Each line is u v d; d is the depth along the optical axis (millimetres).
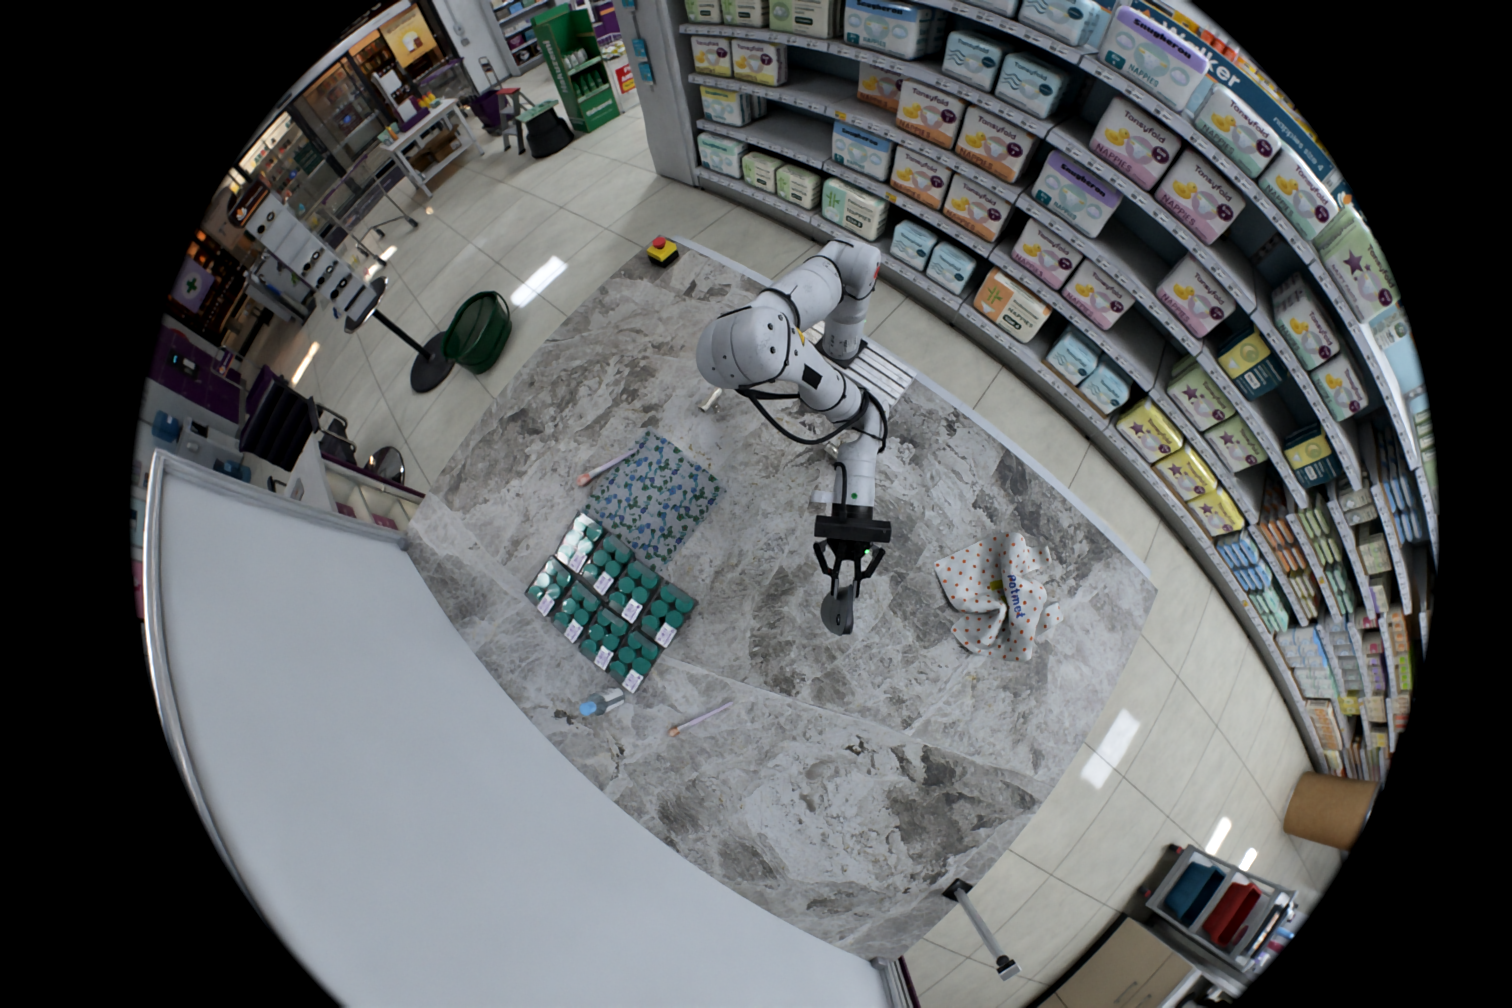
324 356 2113
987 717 858
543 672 898
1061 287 1383
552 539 966
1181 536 1622
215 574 259
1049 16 446
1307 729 1190
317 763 288
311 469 845
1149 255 1073
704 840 810
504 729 763
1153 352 1323
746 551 952
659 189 2192
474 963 240
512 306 2020
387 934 180
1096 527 944
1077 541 938
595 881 555
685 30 1089
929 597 921
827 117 1616
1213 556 1458
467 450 1027
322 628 478
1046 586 917
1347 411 509
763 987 497
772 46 1072
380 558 821
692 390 1039
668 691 889
